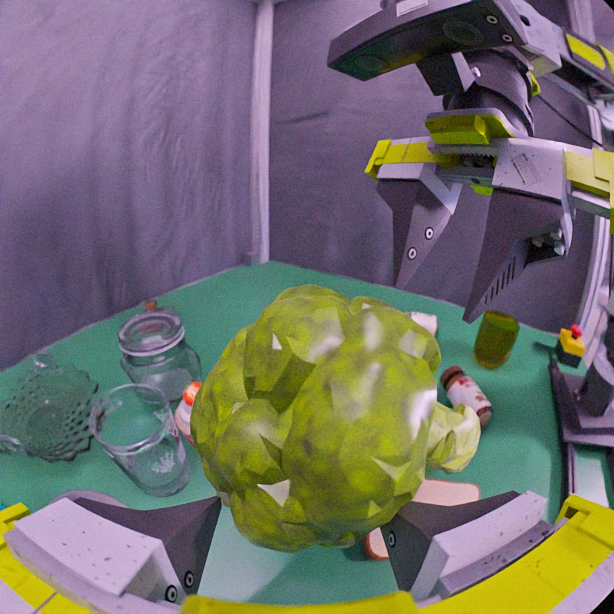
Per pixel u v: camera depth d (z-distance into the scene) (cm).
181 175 62.3
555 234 6.8
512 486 17.8
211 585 12.0
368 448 5.6
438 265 63.4
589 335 49.5
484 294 9.8
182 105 54.1
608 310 16.8
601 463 11.1
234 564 14.7
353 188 69.8
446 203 14.6
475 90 9.2
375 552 14.9
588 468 12.3
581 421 17.6
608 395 14.8
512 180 8.0
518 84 7.8
